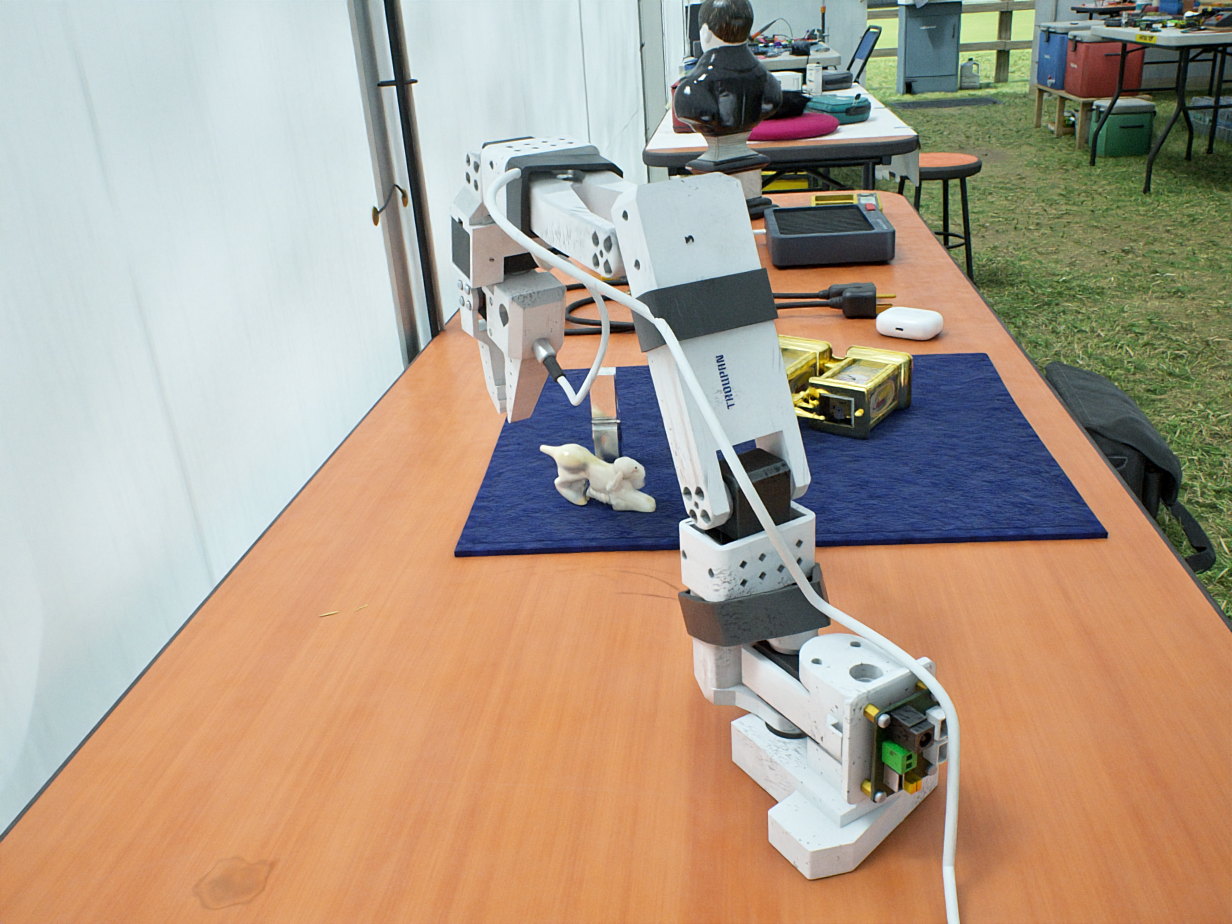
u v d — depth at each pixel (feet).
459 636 1.971
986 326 3.441
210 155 2.411
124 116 2.076
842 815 1.380
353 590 2.155
